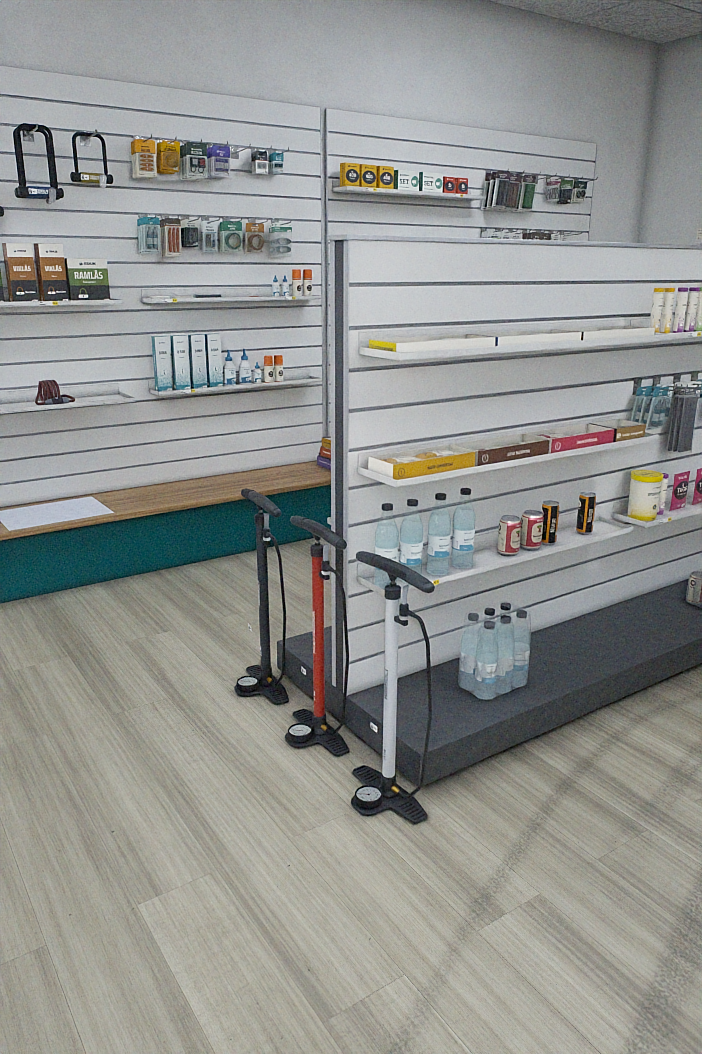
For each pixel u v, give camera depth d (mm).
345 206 3911
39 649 2772
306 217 3810
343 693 2132
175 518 3472
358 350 1963
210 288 3636
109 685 2537
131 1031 1392
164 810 1957
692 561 3095
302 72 3627
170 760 2154
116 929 1605
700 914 1650
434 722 2122
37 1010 1430
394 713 1927
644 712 2398
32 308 3236
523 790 2038
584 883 1731
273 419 4003
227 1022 1409
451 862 1790
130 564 3411
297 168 3717
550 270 2255
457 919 1634
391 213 4069
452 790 2037
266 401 3954
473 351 1951
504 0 4062
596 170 4821
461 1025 1406
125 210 3337
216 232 3538
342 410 2012
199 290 3607
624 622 2727
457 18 4003
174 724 2323
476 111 4217
